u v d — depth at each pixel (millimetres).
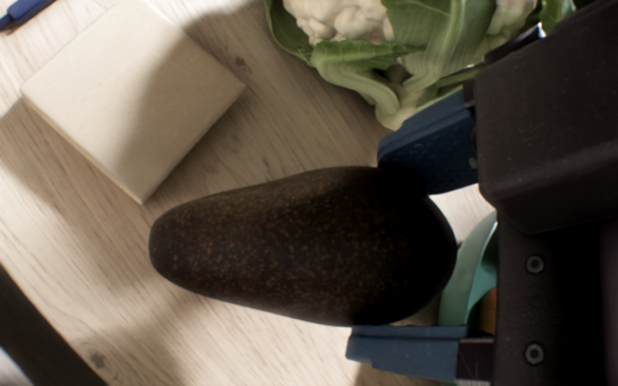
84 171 187
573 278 56
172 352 195
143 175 177
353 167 129
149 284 195
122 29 179
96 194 189
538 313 59
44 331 262
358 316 114
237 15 239
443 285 118
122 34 179
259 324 219
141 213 199
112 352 181
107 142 171
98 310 181
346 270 105
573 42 51
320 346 235
